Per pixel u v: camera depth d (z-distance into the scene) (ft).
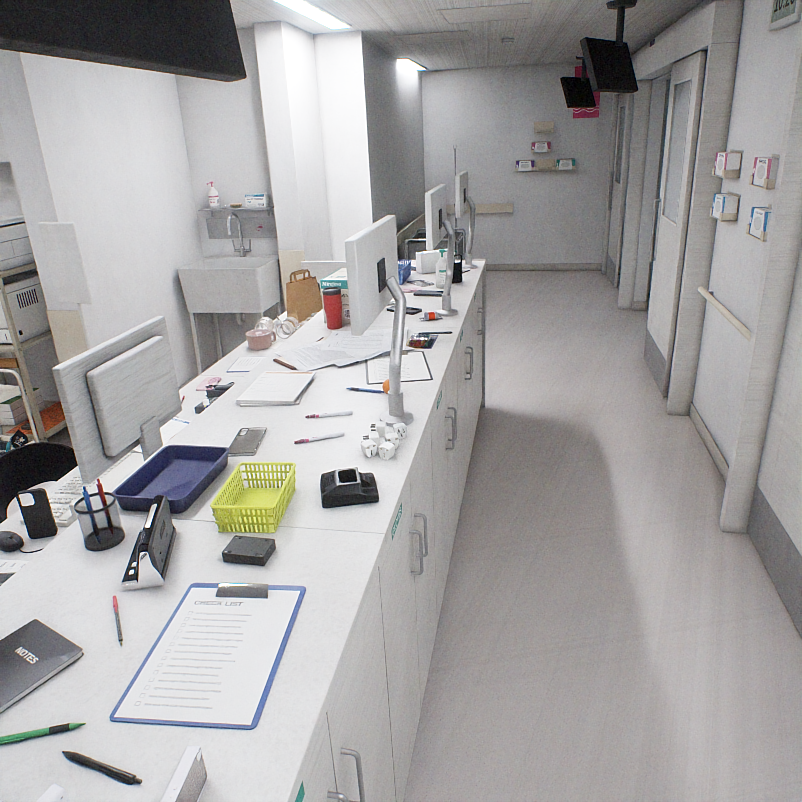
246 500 4.939
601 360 17.790
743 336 10.850
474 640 8.194
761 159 9.459
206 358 17.728
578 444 13.142
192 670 3.348
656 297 16.145
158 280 15.290
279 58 14.477
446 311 9.723
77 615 3.801
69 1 2.845
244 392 6.939
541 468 12.282
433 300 10.638
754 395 9.183
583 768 6.462
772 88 9.739
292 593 3.893
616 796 6.167
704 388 13.162
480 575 9.398
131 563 4.175
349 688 3.881
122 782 2.774
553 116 26.846
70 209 12.243
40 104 11.368
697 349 13.589
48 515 5.992
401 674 5.619
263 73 14.663
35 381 15.551
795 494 8.248
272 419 6.381
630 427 13.773
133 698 3.188
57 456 8.159
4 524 6.307
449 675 7.678
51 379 15.441
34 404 13.189
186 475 5.353
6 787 2.765
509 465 12.448
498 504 11.166
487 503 11.212
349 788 3.947
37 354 15.234
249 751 2.900
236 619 3.698
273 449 5.759
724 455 11.699
